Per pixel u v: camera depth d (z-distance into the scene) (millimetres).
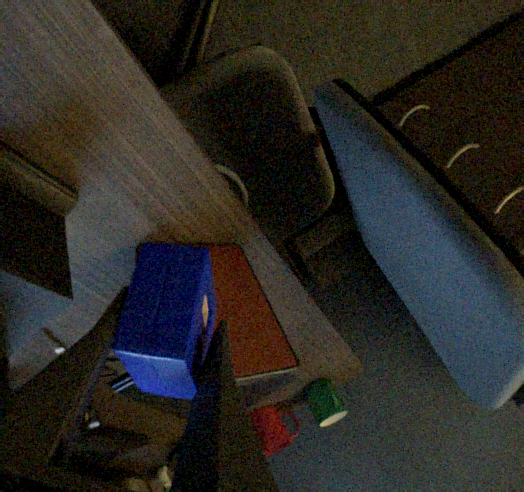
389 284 1455
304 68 1222
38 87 291
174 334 142
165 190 409
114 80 314
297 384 909
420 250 474
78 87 306
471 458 1030
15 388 531
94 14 274
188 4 965
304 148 812
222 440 123
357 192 662
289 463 1232
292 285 614
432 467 1061
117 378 609
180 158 391
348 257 1543
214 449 120
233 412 134
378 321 1395
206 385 154
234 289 437
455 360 583
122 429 746
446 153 1139
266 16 1064
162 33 991
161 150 376
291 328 706
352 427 1226
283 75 687
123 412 696
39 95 296
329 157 1517
